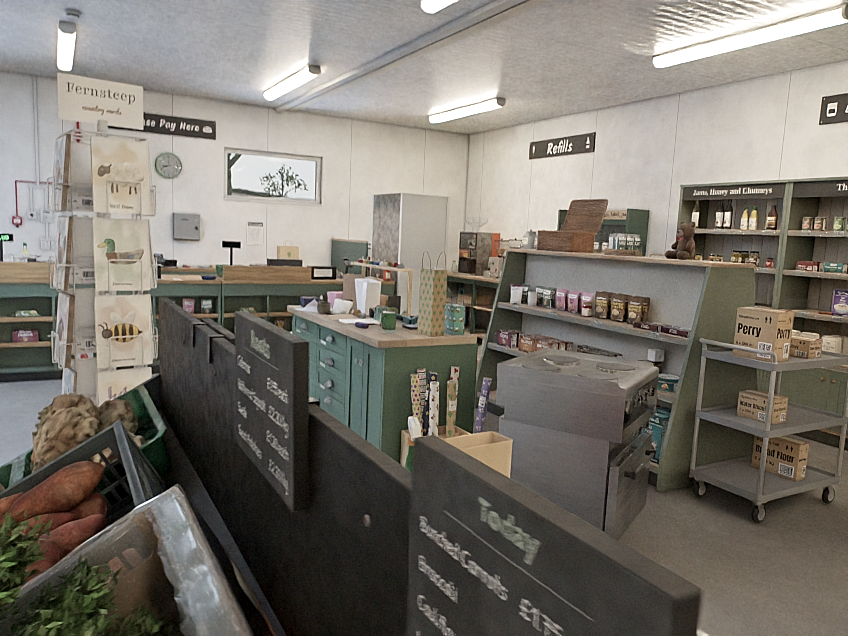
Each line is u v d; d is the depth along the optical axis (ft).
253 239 27.848
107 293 5.677
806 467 12.987
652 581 0.807
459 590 1.196
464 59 18.610
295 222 28.658
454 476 1.195
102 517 3.091
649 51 17.005
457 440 5.540
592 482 9.414
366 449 1.741
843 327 17.133
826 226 17.445
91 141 5.199
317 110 27.724
